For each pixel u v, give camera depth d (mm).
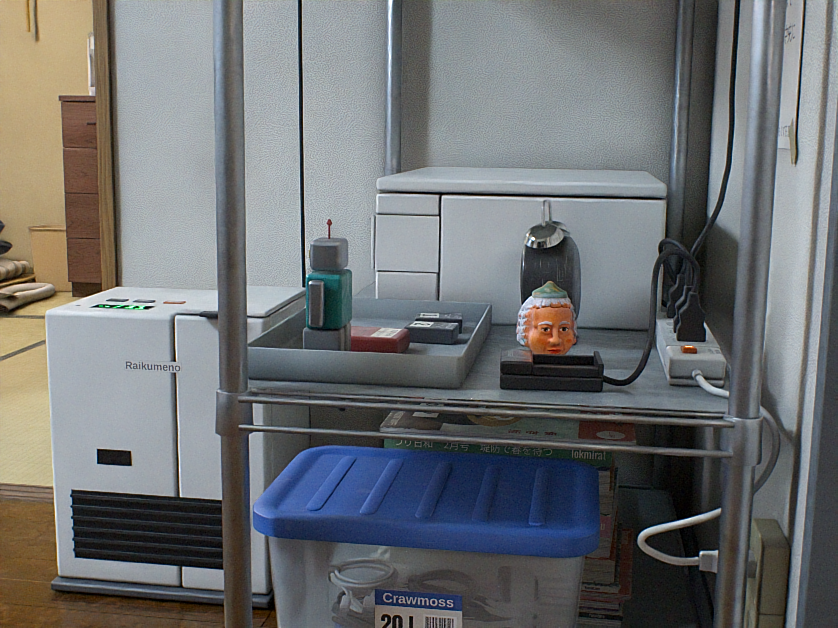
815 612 784
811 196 861
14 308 3808
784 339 953
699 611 1441
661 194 1198
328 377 957
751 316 842
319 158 1686
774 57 808
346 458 1146
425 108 1648
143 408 1445
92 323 1436
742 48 1286
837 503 768
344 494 1039
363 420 1748
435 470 1112
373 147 1670
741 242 841
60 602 1471
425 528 946
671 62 1582
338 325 974
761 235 831
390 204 1246
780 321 975
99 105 1716
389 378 948
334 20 1646
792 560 877
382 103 1657
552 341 1011
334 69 1659
